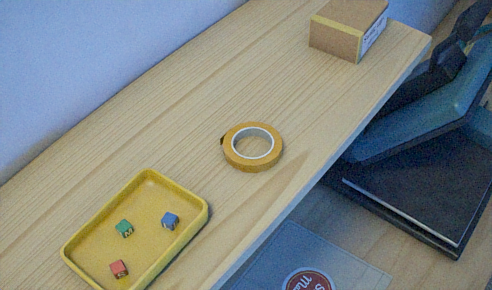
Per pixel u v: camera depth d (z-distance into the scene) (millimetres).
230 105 576
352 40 596
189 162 522
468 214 1012
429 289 997
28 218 477
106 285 424
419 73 924
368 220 1124
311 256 1065
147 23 583
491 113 1169
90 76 549
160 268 429
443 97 831
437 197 1046
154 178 496
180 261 445
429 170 1097
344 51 615
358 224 1118
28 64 467
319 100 578
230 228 468
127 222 456
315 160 519
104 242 455
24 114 493
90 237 456
